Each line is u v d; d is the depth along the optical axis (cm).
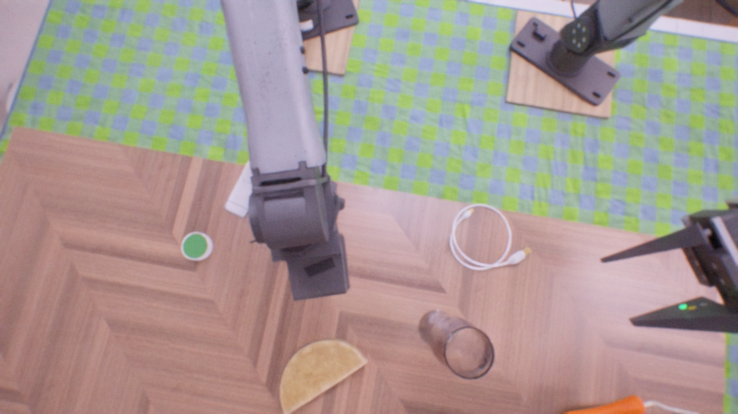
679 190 65.1
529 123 67.2
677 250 63.0
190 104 67.8
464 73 68.9
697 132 66.9
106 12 71.0
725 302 36.5
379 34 70.2
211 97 68.0
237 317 61.2
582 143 66.6
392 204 64.4
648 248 37.7
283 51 28.8
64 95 68.1
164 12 71.0
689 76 68.8
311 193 31.0
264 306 61.5
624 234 63.5
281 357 60.1
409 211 64.2
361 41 70.0
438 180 65.4
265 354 60.2
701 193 65.0
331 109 67.7
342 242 41.3
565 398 59.1
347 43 68.9
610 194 65.0
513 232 63.5
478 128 67.0
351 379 59.5
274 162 30.3
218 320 61.1
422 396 59.1
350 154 66.2
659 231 63.9
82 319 61.1
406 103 67.9
